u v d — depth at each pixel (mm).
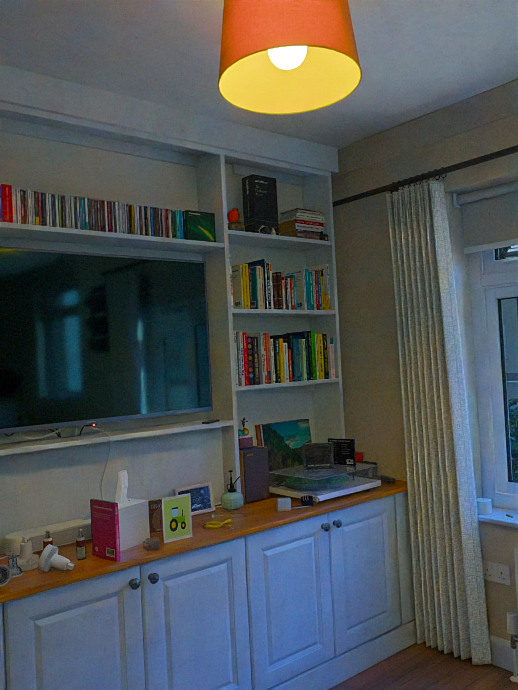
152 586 2132
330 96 1687
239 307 2869
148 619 2116
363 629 2777
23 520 2267
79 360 2419
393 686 2619
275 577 2476
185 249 2793
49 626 1906
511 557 2696
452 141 2868
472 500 2761
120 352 2530
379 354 3221
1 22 1930
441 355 2807
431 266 2805
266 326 3170
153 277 2644
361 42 2166
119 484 2259
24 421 2275
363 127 2982
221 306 2816
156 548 2168
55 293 2372
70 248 2518
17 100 2215
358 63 1487
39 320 2329
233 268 2897
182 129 2651
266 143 2946
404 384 2967
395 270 2964
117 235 2459
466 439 2769
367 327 3278
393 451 3167
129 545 2204
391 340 3161
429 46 2220
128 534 2203
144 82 2389
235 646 2339
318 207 3287
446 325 2771
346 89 1641
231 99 1652
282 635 2483
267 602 2450
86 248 2561
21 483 2269
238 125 2845
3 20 1919
